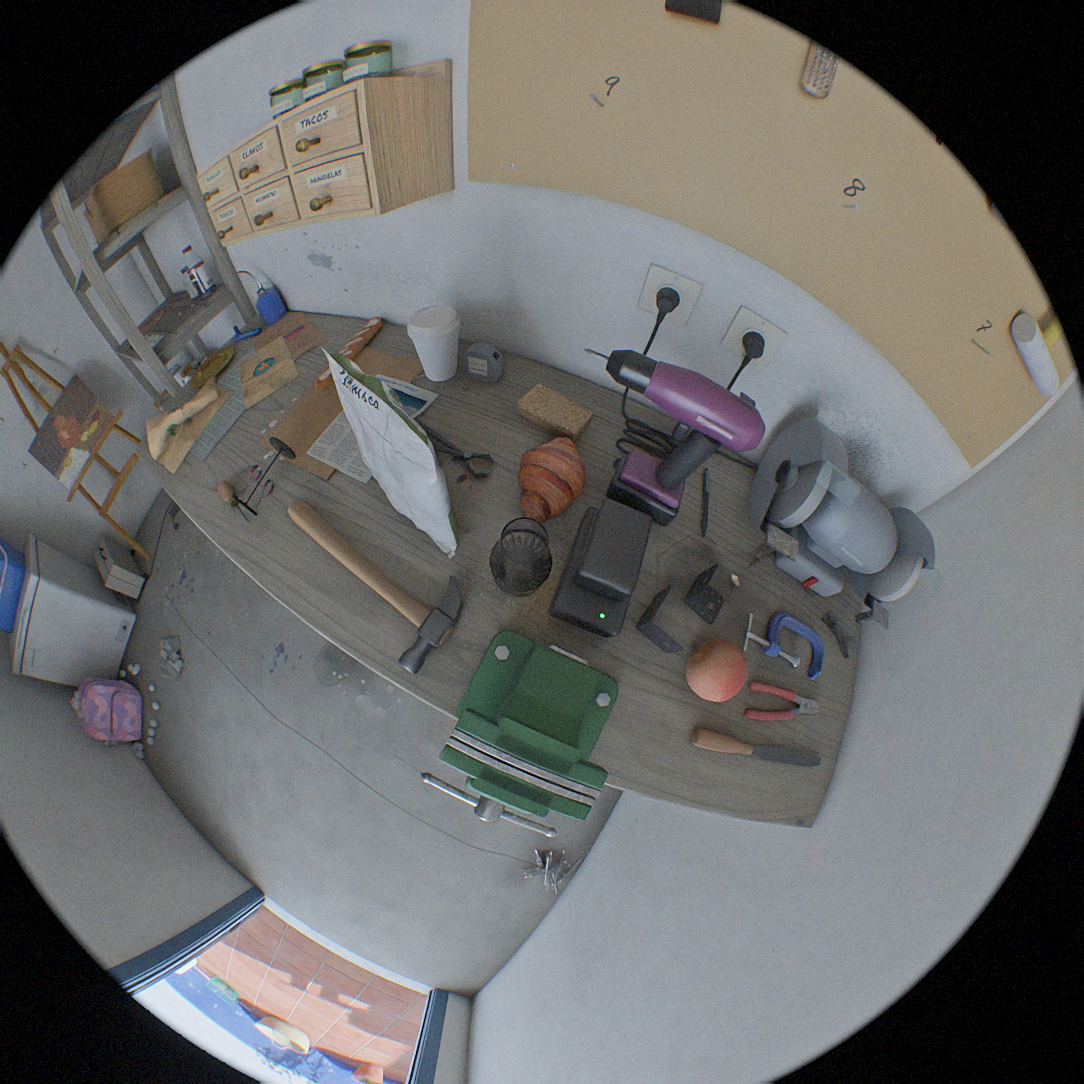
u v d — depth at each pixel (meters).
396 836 0.952
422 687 0.384
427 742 1.108
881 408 0.286
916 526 0.281
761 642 0.400
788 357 0.342
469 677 0.392
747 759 0.356
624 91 0.107
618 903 0.603
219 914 0.406
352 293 0.590
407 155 0.211
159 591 1.200
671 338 0.433
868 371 0.263
